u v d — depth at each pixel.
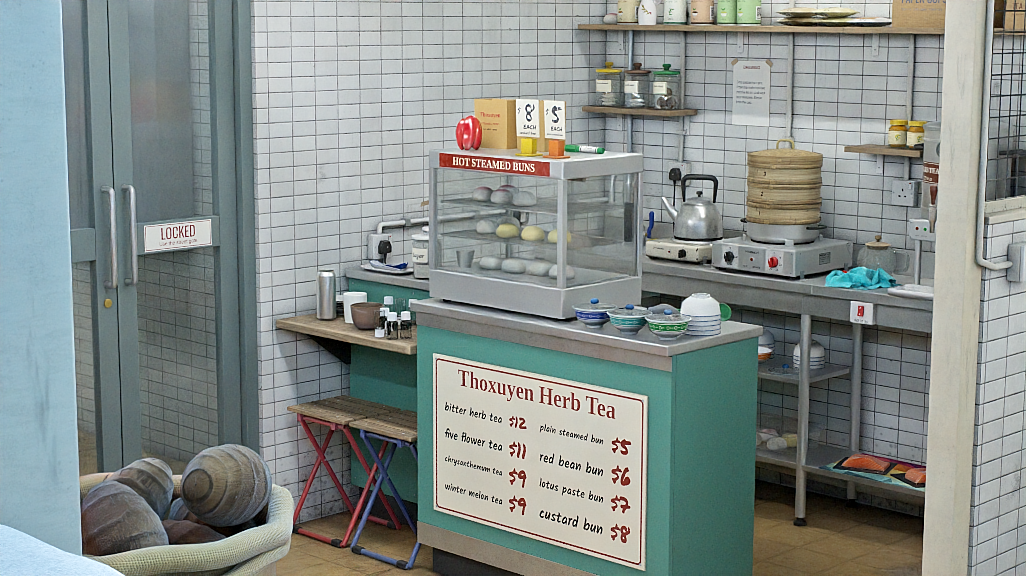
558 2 6.711
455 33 6.338
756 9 6.256
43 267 1.348
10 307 1.331
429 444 5.439
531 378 5.083
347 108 6.010
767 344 6.321
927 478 4.157
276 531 1.561
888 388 6.196
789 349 6.478
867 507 6.283
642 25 6.532
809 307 5.911
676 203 6.777
